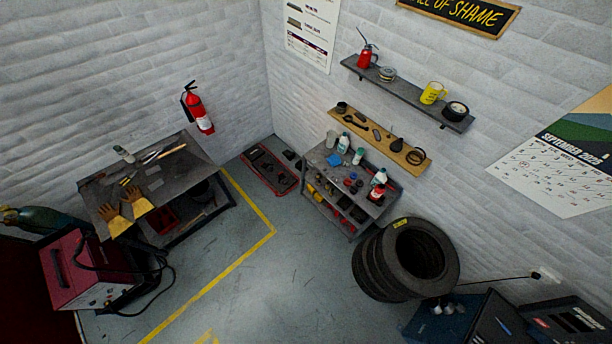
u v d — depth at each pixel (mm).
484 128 1103
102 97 1510
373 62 1357
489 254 1543
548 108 885
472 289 1903
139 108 1725
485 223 1420
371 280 1806
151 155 1915
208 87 2021
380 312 2045
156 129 1939
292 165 2951
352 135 1921
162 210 2295
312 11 1473
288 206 2611
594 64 739
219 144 2621
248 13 1829
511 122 1004
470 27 916
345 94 1697
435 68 1113
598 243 1022
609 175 856
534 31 796
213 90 2079
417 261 1920
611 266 1036
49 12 1119
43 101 1319
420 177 1610
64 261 1530
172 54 1635
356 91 1597
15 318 1322
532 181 1068
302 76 1971
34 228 1504
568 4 709
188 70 1795
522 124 978
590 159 870
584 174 909
